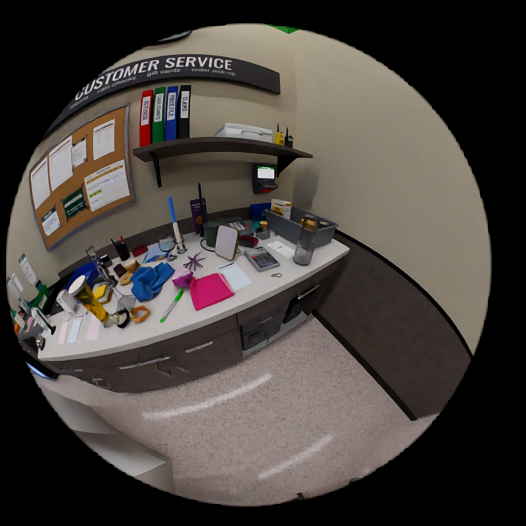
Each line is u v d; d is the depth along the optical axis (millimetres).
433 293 263
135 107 203
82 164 202
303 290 674
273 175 840
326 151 647
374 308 689
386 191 433
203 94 336
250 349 975
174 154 490
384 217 508
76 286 169
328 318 1144
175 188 658
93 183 318
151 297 398
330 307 1098
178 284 416
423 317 316
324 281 935
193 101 351
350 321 907
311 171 840
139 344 279
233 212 901
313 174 839
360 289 787
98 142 198
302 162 867
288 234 715
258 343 990
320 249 666
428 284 300
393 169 329
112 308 336
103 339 233
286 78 337
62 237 285
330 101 347
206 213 771
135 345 273
